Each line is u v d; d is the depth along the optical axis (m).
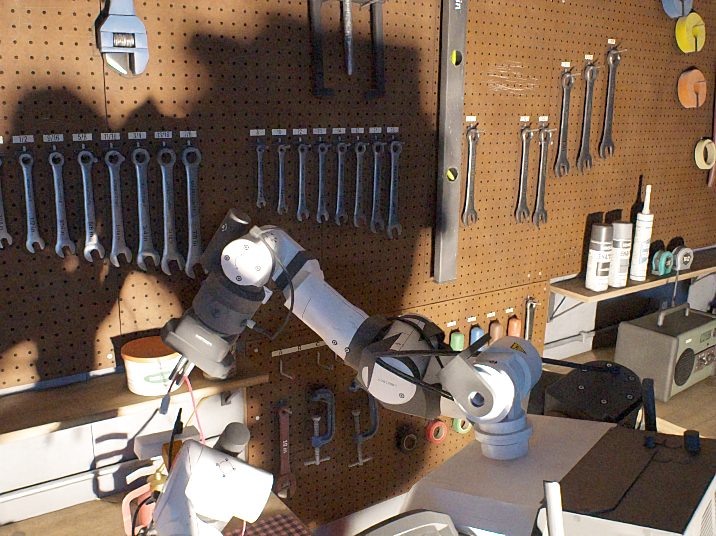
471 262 1.874
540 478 0.657
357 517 1.885
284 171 1.482
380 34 1.496
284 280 1.025
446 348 0.991
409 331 0.962
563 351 2.254
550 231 2.036
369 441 1.809
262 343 1.550
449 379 0.683
